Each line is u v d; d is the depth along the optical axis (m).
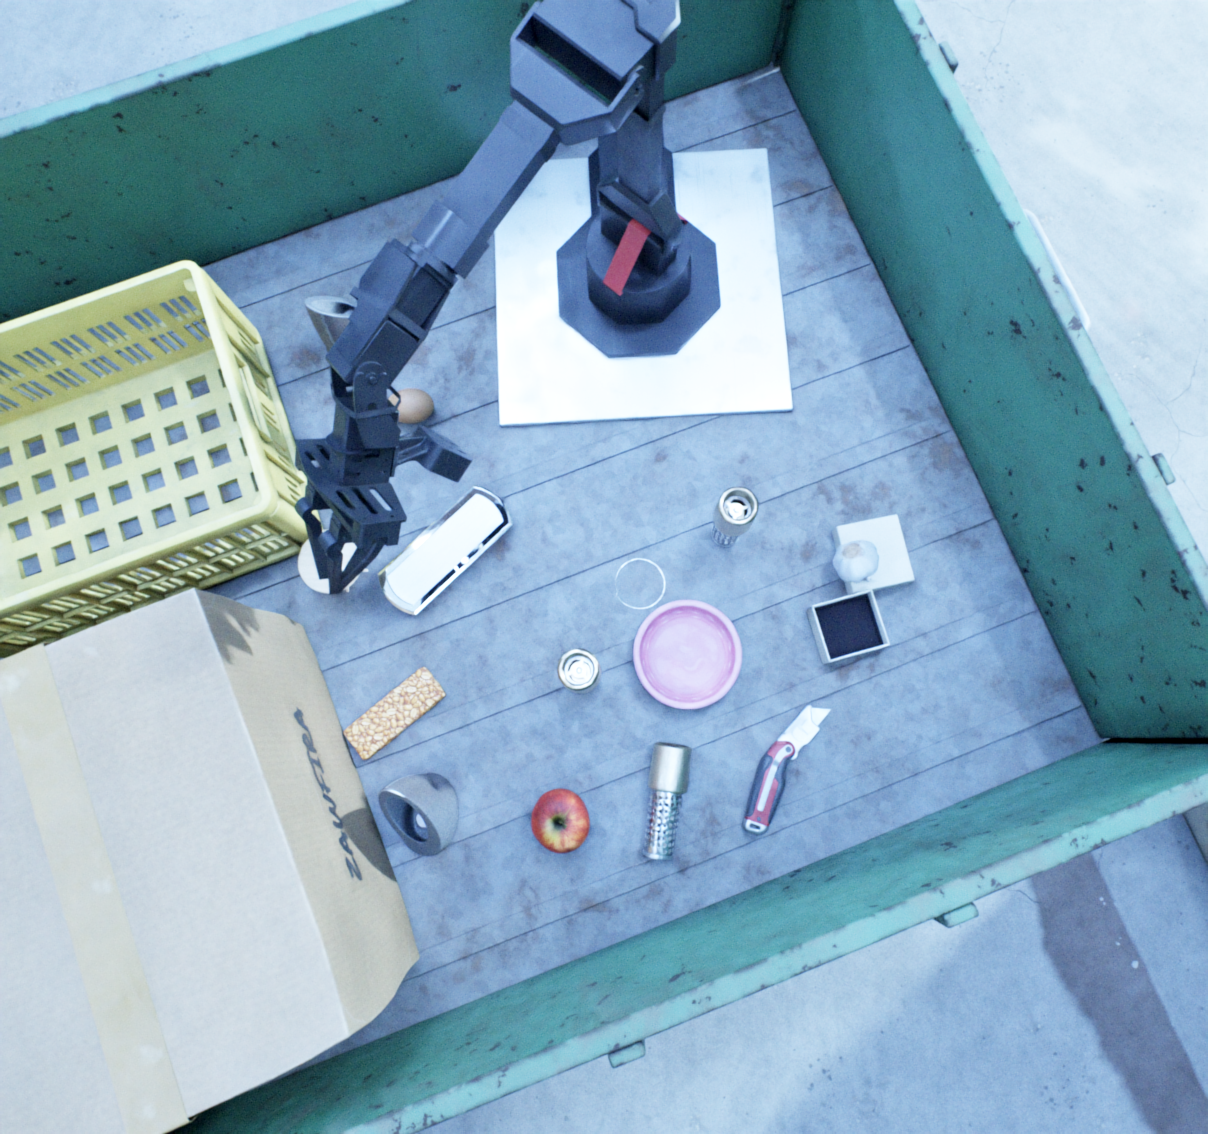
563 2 0.632
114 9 1.810
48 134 0.837
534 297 1.069
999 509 1.003
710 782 0.971
